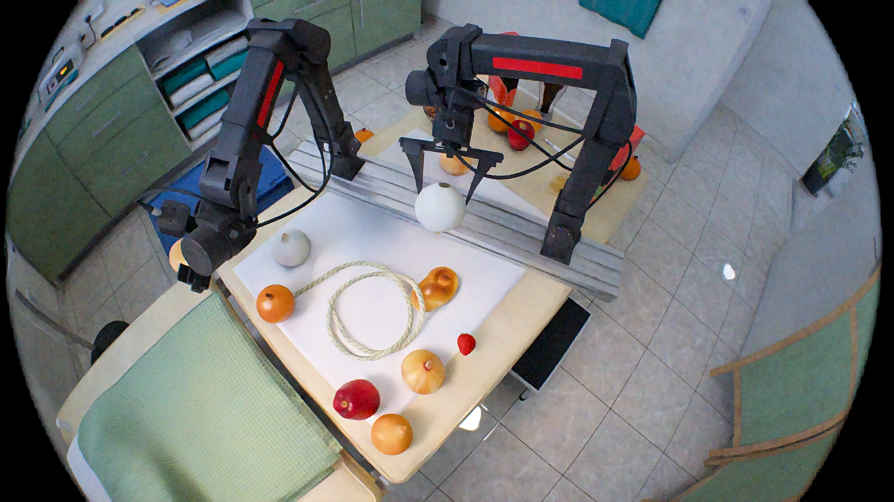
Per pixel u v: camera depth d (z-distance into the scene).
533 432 1.219
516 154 0.961
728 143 2.221
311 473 0.529
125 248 1.464
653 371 1.349
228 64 1.560
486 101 0.487
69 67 0.836
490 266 0.781
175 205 0.444
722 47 1.309
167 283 1.399
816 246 1.195
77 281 1.330
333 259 0.765
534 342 1.197
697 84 1.557
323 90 0.573
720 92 1.466
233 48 1.549
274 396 0.593
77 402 0.510
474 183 0.567
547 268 0.743
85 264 1.387
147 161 1.454
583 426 1.233
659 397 1.291
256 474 0.513
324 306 0.710
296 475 0.523
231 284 0.723
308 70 0.507
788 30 1.457
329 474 0.546
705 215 1.814
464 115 0.494
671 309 1.501
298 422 0.574
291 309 0.658
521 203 0.874
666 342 1.417
